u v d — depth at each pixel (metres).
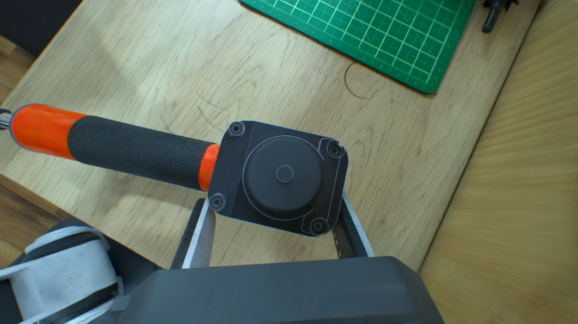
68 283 0.539
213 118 0.355
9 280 0.510
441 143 0.367
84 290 0.554
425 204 0.354
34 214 1.173
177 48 0.366
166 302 0.093
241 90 0.363
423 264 0.344
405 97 0.374
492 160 0.326
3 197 1.176
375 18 0.383
